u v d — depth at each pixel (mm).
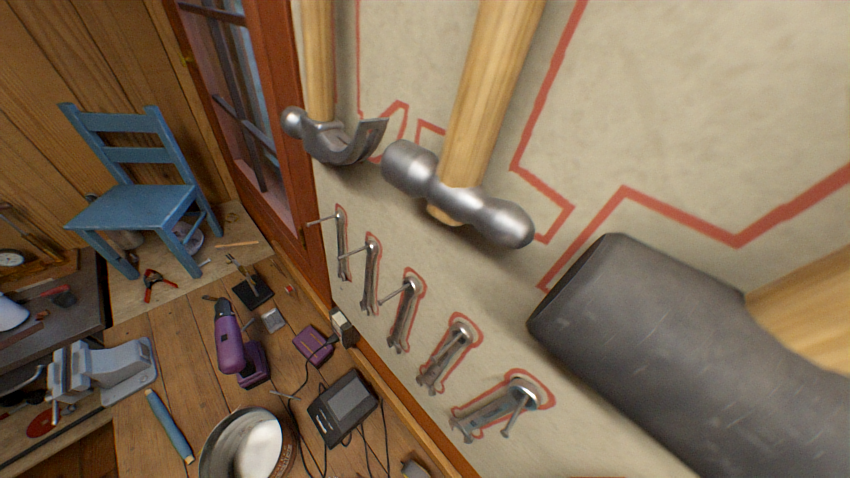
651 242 97
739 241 78
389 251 268
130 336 725
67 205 880
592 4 80
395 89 164
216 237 1110
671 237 92
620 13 77
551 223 126
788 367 55
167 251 1022
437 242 203
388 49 153
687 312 65
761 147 68
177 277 938
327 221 370
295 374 713
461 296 210
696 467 69
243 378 616
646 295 70
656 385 68
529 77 105
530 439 224
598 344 77
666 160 84
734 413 58
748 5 59
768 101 63
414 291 248
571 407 169
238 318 812
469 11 110
